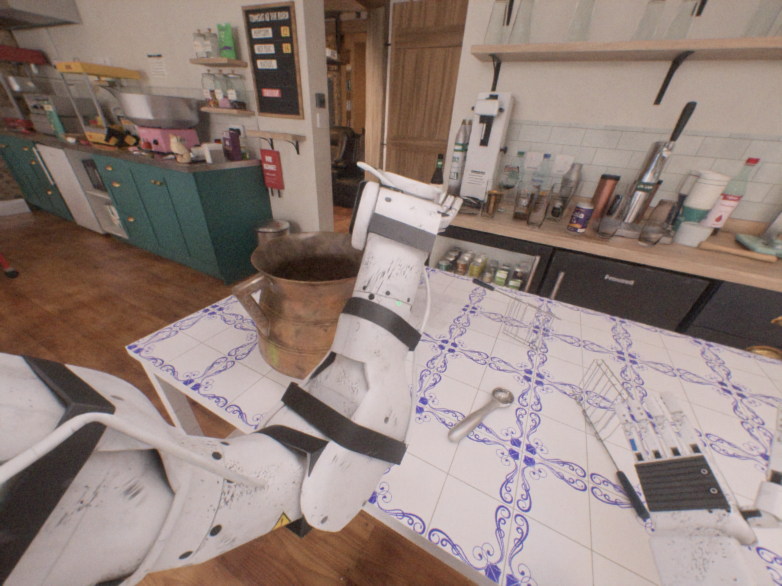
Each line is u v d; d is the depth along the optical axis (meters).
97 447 0.148
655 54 1.125
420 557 1.011
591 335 0.878
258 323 0.553
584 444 0.570
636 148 1.360
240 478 0.207
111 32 2.560
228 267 2.425
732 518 0.295
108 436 0.152
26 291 2.219
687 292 1.061
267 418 0.323
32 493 0.128
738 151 1.223
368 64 2.755
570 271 1.209
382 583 0.948
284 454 0.262
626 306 1.172
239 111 2.135
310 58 1.904
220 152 2.106
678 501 0.331
